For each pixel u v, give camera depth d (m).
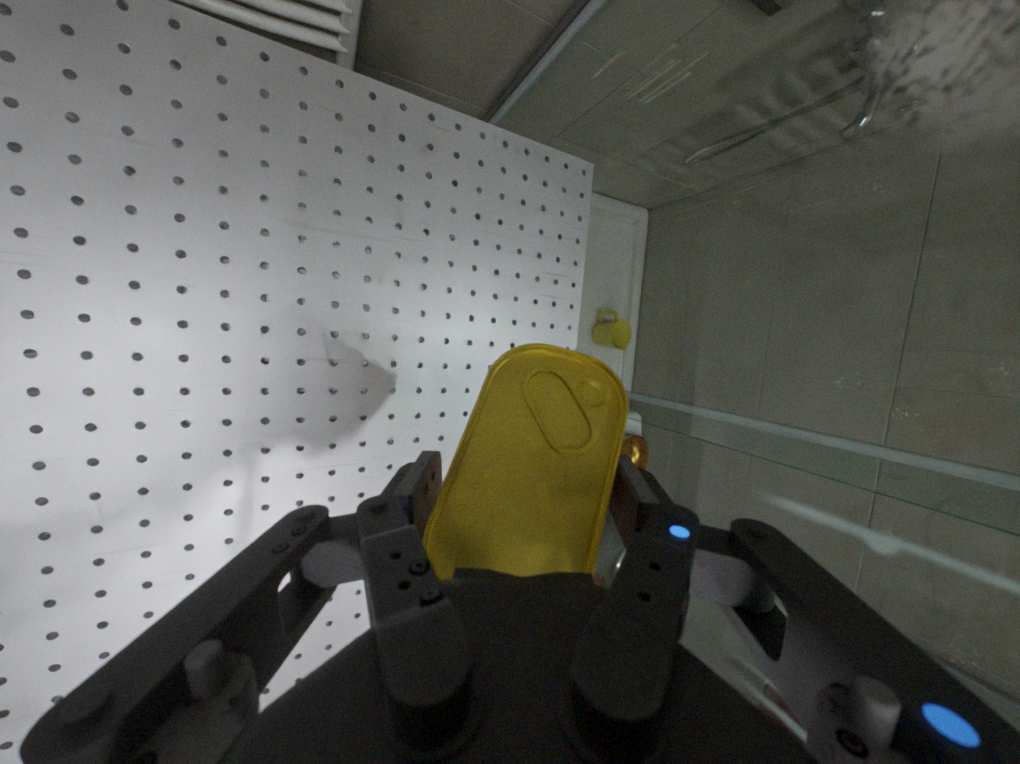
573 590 0.073
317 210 0.295
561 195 0.400
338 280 0.309
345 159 0.299
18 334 0.229
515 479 0.130
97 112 0.232
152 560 0.276
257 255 0.281
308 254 0.296
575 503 0.125
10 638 0.246
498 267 0.377
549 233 0.400
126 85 0.237
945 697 0.053
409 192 0.326
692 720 0.051
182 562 0.285
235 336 0.281
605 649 0.052
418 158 0.326
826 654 0.064
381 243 0.321
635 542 0.079
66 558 0.253
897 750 0.052
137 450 0.263
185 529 0.283
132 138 0.241
